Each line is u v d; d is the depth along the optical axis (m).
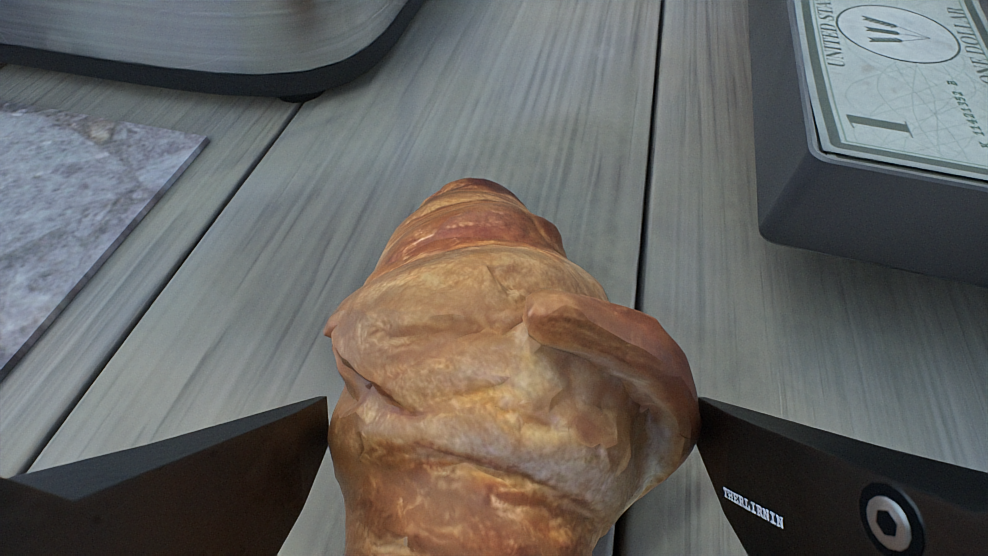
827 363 0.143
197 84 0.202
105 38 0.193
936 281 0.160
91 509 0.055
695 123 0.207
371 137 0.200
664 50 0.239
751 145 0.199
